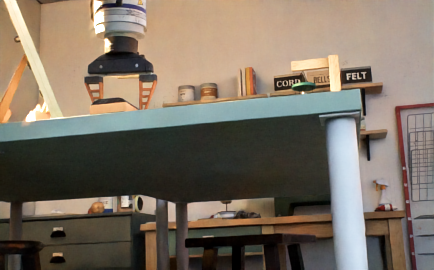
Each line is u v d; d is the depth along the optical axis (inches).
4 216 146.03
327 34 151.53
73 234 132.19
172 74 159.09
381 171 141.69
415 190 139.07
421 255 135.93
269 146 45.53
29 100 162.32
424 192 138.52
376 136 140.32
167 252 89.62
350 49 149.38
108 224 130.79
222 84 155.28
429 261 135.29
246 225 125.65
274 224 124.11
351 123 35.52
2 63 150.69
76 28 168.69
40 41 170.54
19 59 158.93
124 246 128.93
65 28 169.52
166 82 159.02
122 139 40.42
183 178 62.69
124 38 41.78
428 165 139.53
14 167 61.46
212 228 126.33
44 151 43.68
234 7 158.90
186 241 64.73
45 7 172.47
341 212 34.37
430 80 143.36
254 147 45.69
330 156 35.45
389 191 140.35
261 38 155.38
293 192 83.21
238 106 36.30
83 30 168.04
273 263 61.15
